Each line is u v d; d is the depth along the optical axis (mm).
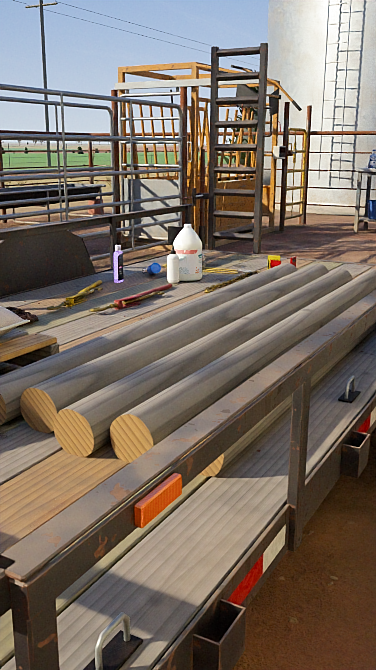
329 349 1336
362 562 1920
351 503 2239
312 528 2091
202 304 2556
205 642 966
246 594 1154
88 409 1508
